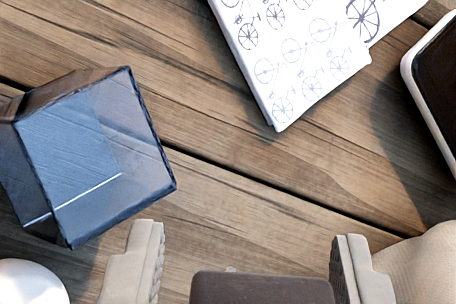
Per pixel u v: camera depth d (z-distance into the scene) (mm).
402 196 703
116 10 552
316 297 178
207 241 599
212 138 598
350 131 668
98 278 555
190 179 589
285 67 612
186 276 591
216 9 577
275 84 607
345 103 663
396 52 690
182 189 586
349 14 650
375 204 686
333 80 630
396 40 689
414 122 706
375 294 244
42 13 524
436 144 721
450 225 666
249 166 616
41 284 490
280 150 631
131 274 245
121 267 248
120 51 555
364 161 677
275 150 628
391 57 687
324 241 659
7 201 518
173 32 576
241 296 177
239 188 612
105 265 557
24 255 526
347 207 670
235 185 610
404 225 706
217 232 604
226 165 607
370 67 675
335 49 631
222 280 182
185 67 582
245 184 615
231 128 606
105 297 234
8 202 519
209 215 599
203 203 596
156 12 568
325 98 652
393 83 690
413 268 602
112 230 558
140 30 562
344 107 663
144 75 565
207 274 184
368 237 684
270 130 625
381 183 689
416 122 707
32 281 487
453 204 737
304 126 642
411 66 647
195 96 588
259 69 596
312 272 654
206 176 596
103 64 549
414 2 684
